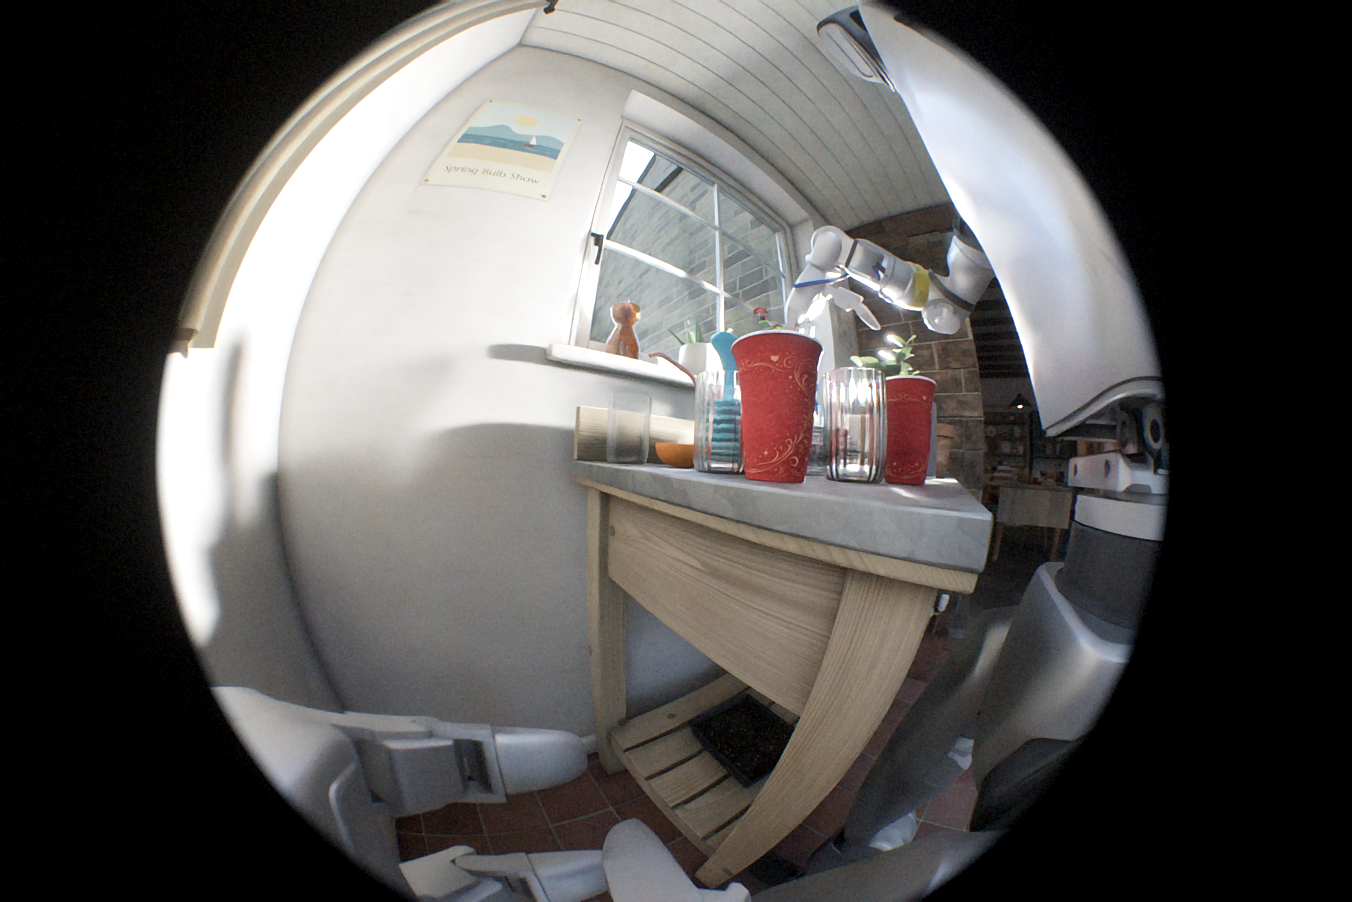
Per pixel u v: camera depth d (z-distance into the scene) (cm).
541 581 48.0
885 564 10.0
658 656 63.9
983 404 297.8
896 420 23.6
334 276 20.8
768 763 31.9
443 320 35.9
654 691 63.8
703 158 85.2
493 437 42.9
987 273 13.5
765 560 20.2
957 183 5.2
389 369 31.4
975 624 12.3
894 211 93.6
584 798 35.1
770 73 36.6
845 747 10.1
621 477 31.2
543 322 46.1
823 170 86.8
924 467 22.1
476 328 39.5
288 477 19.7
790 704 16.0
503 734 5.4
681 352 71.2
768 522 15.7
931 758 7.5
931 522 8.4
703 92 54.0
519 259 41.9
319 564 23.0
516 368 44.3
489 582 42.5
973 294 17.5
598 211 63.1
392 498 32.9
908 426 22.5
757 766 31.6
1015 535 176.8
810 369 19.3
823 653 15.0
